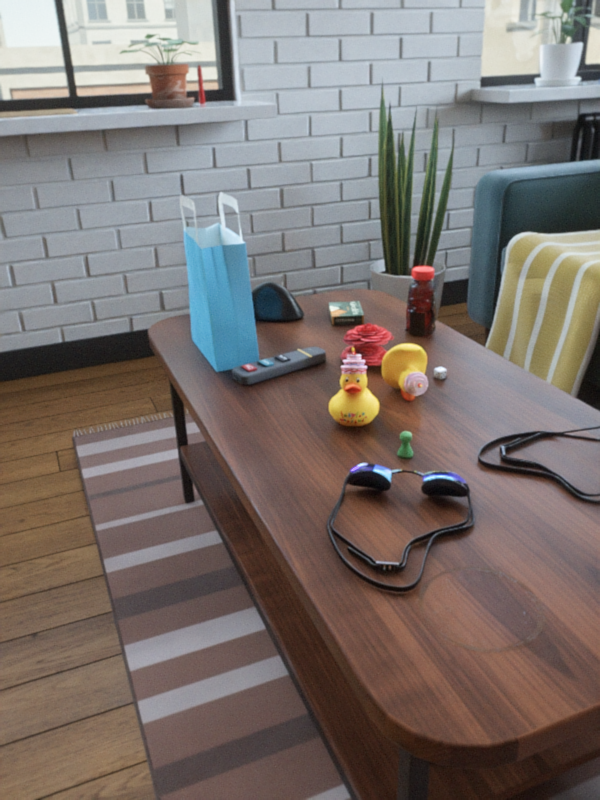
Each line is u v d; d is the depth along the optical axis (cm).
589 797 96.0
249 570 115.8
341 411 102.2
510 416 106.3
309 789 98.3
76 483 173.2
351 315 144.0
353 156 247.5
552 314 181.2
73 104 214.8
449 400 111.8
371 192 254.5
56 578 141.3
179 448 156.3
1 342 226.4
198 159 227.3
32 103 210.6
